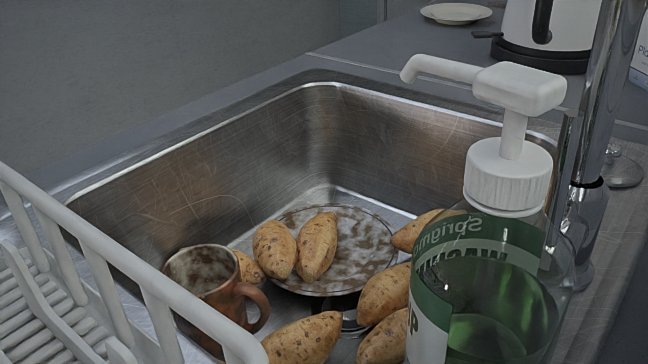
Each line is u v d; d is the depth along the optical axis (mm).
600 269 375
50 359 329
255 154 691
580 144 316
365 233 687
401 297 541
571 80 705
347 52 858
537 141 570
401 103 673
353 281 600
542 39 675
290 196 772
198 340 514
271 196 738
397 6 2948
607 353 313
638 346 316
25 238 364
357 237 688
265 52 2835
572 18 694
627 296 353
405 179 718
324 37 3199
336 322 506
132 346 318
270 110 693
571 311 342
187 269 551
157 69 2325
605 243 400
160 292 225
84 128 2132
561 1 688
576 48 713
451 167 660
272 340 494
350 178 788
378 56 832
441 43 877
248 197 701
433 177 685
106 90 2158
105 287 288
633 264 376
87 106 2112
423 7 1107
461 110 630
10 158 1926
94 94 2120
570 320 335
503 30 778
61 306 346
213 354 527
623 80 290
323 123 764
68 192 509
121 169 545
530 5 715
